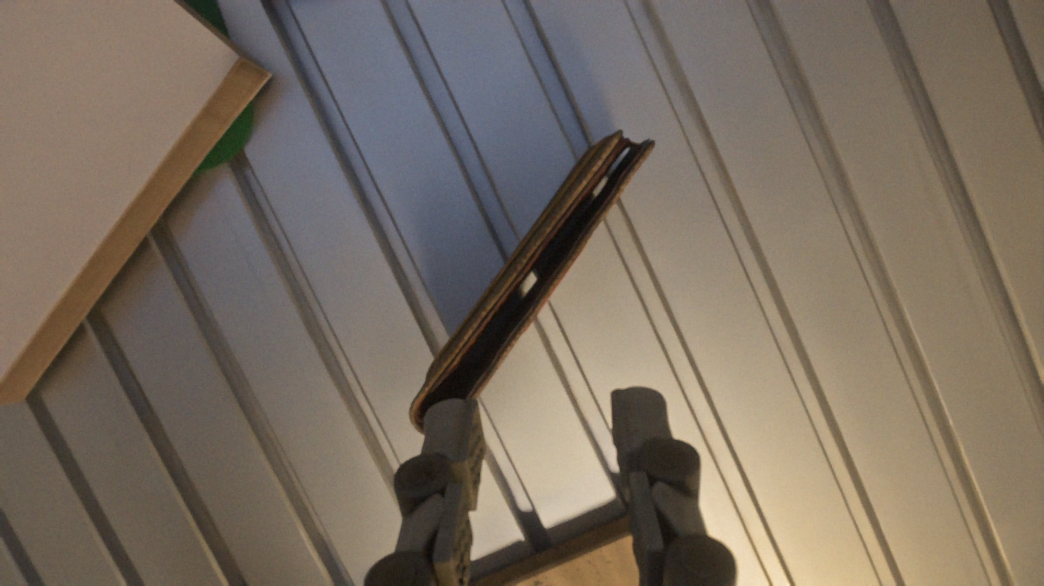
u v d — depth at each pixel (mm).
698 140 284
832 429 290
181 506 294
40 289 254
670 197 275
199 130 257
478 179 288
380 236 283
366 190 289
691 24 268
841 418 283
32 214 251
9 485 295
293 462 290
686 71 270
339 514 292
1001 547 287
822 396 283
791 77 280
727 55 269
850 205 280
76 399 290
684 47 269
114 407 290
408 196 277
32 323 255
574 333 282
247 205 280
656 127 272
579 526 290
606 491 288
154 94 246
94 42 245
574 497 289
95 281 271
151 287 284
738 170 273
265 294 283
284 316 284
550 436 286
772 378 282
